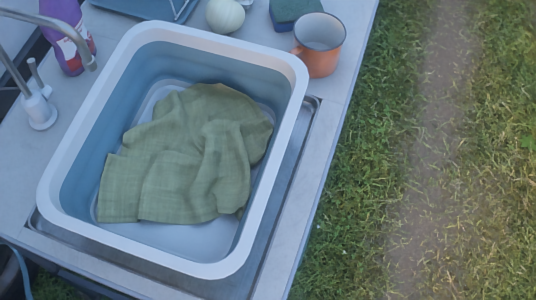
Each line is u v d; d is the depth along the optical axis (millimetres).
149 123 771
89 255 685
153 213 722
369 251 1460
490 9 2012
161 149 785
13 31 937
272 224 739
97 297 1369
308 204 732
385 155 1655
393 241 1505
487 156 1660
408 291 1428
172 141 783
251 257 713
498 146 1681
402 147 1670
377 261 1474
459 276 1444
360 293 1427
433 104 1760
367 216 1523
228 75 792
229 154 771
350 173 1620
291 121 679
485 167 1628
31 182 738
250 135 798
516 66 1865
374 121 1695
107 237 592
